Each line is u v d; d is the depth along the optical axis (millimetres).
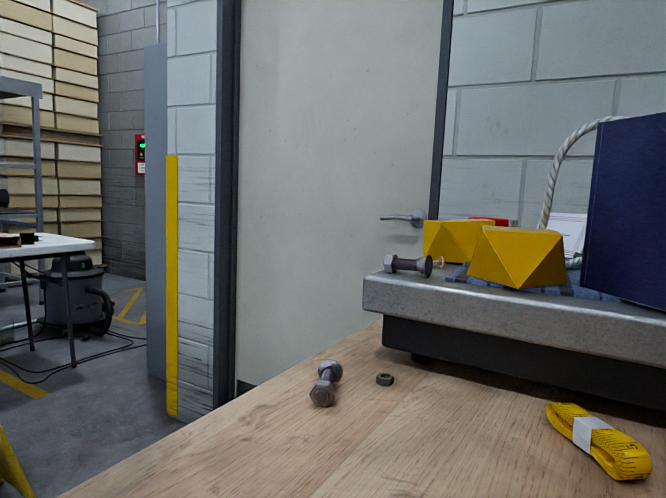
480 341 485
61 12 4494
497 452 368
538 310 435
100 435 1931
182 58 1872
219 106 1788
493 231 483
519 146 1255
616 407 459
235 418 402
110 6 4784
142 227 4836
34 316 3501
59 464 1725
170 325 2041
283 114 1753
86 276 3114
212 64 1789
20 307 3719
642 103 1109
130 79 4728
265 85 1783
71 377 2473
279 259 1824
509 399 466
